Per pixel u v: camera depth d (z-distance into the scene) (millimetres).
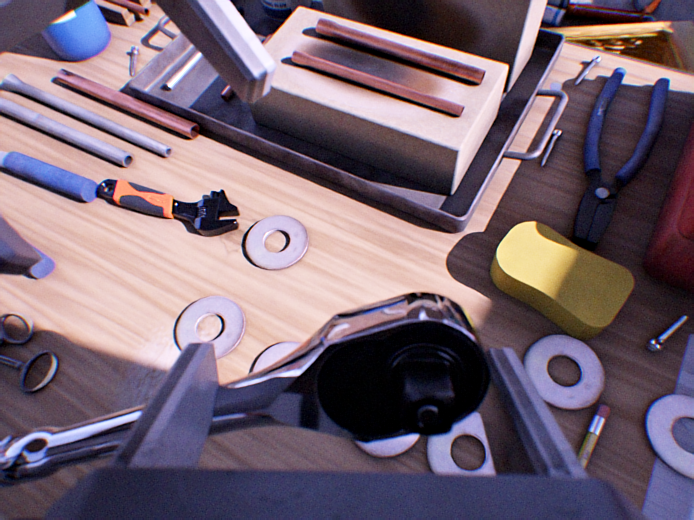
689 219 345
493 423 136
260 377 150
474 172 475
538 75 531
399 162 458
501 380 133
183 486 84
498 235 442
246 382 152
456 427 361
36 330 431
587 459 342
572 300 375
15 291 452
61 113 563
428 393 120
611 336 390
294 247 447
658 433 349
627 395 367
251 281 438
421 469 353
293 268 441
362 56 470
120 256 462
